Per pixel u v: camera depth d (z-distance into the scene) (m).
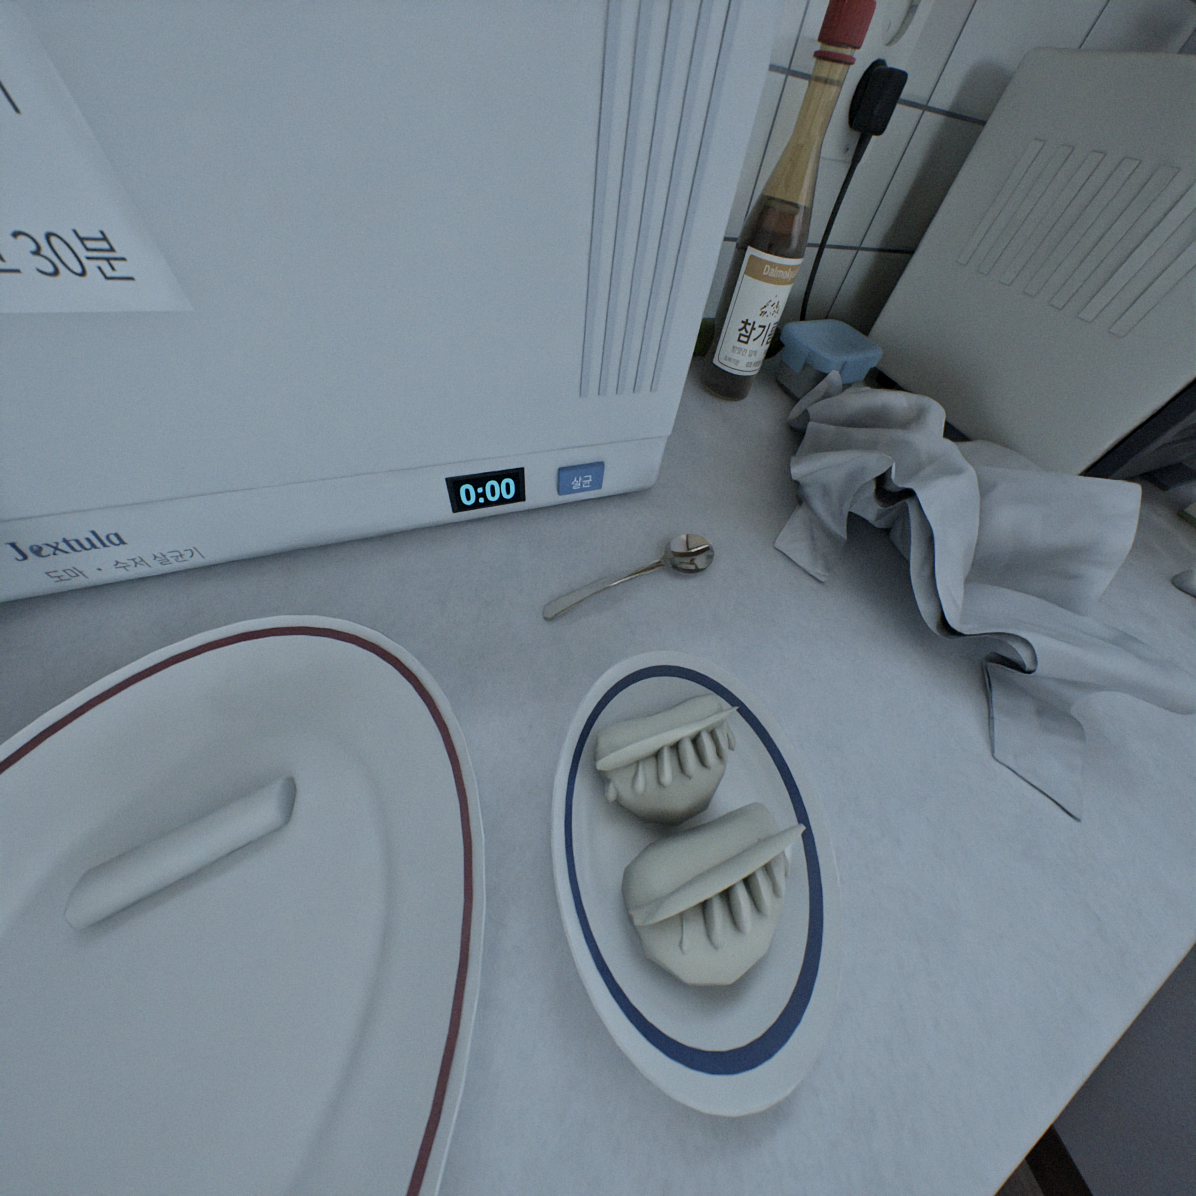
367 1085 0.101
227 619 0.183
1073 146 0.273
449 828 0.132
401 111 0.112
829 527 0.276
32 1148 0.093
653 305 0.176
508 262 0.146
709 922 0.111
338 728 0.152
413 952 0.116
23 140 0.093
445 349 0.159
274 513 0.181
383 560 0.214
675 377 0.209
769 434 0.347
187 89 0.097
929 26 0.318
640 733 0.144
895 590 0.252
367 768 0.146
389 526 0.209
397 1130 0.095
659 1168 0.107
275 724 0.152
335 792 0.142
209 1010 0.109
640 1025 0.109
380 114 0.111
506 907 0.135
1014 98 0.298
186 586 0.190
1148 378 0.255
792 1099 0.118
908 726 0.196
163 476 0.154
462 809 0.134
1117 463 0.275
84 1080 0.099
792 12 0.283
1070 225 0.279
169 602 0.184
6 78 0.087
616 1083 0.115
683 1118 0.113
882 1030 0.129
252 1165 0.095
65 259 0.108
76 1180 0.091
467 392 0.174
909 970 0.139
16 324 0.113
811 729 0.188
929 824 0.169
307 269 0.127
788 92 0.315
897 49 0.314
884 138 0.366
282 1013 0.110
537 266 0.150
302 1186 0.093
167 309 0.122
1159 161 0.240
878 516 0.253
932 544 0.210
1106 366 0.272
